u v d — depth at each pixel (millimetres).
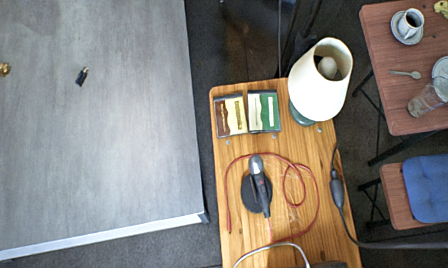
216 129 1095
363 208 1763
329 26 2039
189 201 1078
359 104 1956
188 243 1709
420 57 1180
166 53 1255
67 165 1117
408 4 1253
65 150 1134
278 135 1088
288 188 1032
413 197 1285
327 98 864
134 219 1060
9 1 1332
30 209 1070
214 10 2173
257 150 1072
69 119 1170
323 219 1002
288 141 1081
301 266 920
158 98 1196
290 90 961
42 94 1201
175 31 1286
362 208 1763
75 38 1277
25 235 1044
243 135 1088
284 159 1052
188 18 2153
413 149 1867
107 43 1269
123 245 1706
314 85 852
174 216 1063
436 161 1326
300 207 1013
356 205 1768
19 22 1300
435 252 1691
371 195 1785
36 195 1085
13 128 1159
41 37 1278
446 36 1208
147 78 1221
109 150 1133
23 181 1100
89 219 1060
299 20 1535
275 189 1031
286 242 981
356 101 1962
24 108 1184
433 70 1141
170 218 1061
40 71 1231
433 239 1711
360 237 1716
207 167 1837
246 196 1009
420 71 1162
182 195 1084
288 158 1063
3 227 1052
